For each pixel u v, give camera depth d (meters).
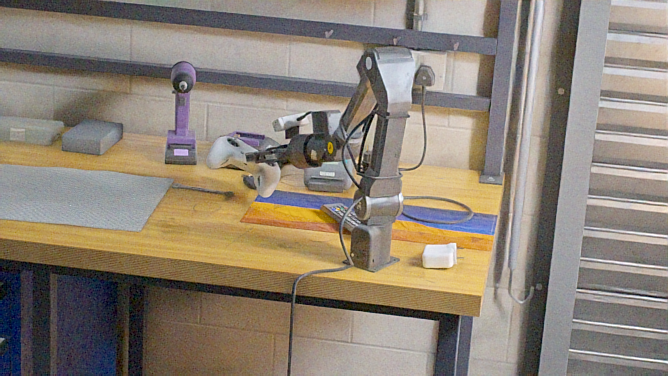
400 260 2.914
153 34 3.559
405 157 3.548
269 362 3.775
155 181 3.277
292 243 2.968
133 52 3.581
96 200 3.125
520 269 3.586
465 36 3.385
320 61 3.510
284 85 3.499
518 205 3.485
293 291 2.789
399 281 2.806
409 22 3.446
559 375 3.559
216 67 3.558
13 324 3.023
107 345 3.666
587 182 3.401
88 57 3.576
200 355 3.802
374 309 2.866
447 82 3.475
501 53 3.384
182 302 3.764
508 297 3.614
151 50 3.572
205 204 3.163
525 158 3.448
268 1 3.486
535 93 3.448
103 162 3.401
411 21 3.444
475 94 3.472
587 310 3.525
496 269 3.597
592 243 3.481
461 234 3.080
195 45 3.549
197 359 3.807
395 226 3.101
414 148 3.537
